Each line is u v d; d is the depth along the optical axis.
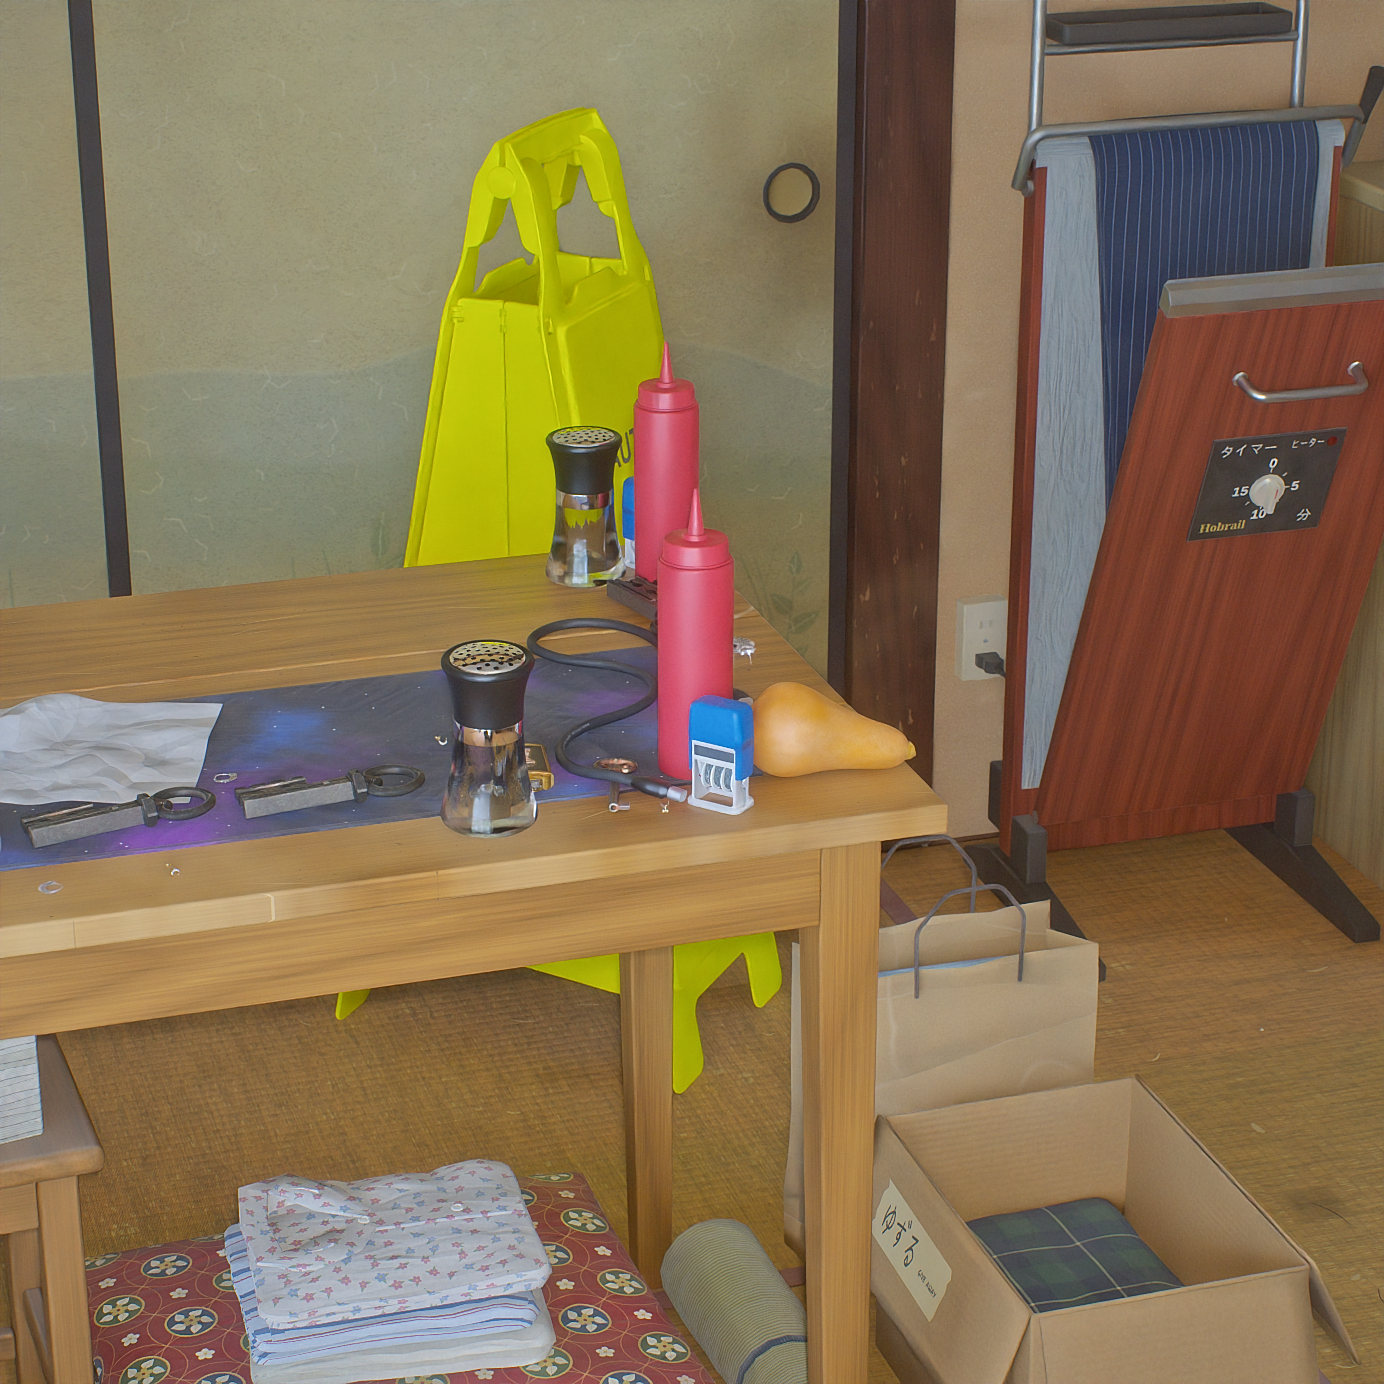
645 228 3.494
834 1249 2.367
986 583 3.766
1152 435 3.259
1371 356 3.273
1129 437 3.271
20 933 2.044
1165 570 3.398
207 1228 3.039
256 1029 3.415
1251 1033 3.407
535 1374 2.509
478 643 2.159
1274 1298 2.533
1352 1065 3.342
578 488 2.607
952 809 3.862
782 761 2.231
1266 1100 3.272
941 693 3.800
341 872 2.117
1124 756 3.581
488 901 2.176
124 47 3.255
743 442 3.619
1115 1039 3.394
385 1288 2.475
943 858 3.820
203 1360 2.522
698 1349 2.848
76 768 2.264
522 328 3.086
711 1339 2.768
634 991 2.809
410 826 2.186
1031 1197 2.845
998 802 3.697
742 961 3.565
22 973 2.091
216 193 3.336
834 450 3.656
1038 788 3.655
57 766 2.273
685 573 2.196
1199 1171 2.719
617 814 2.205
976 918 2.948
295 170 3.353
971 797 3.864
